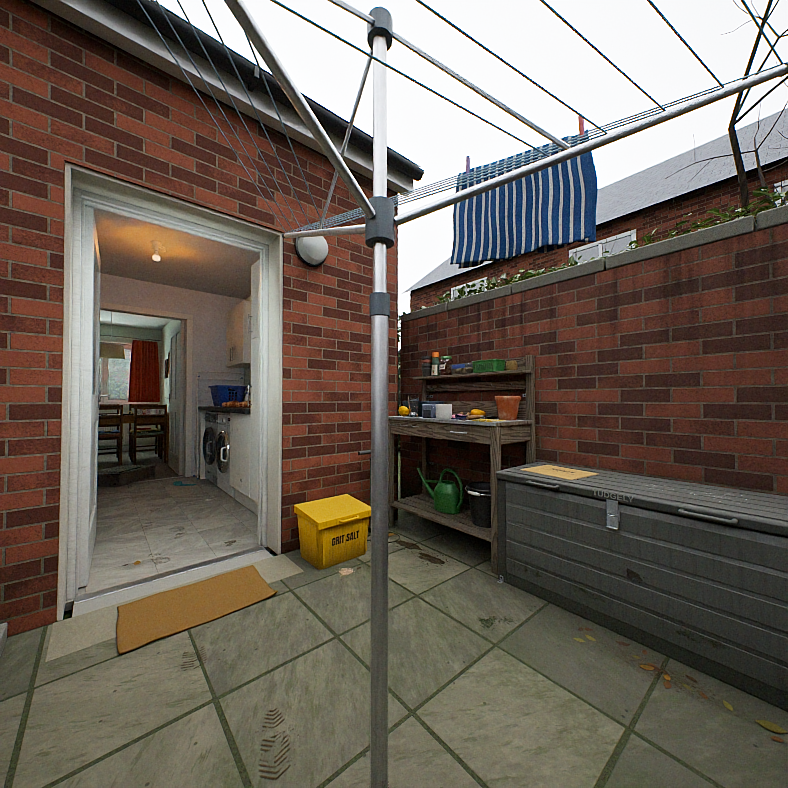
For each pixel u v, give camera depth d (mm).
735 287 1569
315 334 2397
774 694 1143
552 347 2191
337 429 2500
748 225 1538
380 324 779
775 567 1138
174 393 4880
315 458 2385
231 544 2380
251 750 988
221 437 3722
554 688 1195
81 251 1799
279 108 2153
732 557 1213
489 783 903
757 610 1168
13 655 1363
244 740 1017
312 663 1306
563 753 979
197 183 1943
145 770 938
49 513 1549
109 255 3485
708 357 1634
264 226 2188
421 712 1102
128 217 2761
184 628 1496
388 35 800
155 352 7092
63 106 1600
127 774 929
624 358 1891
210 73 1905
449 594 1762
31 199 1528
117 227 2921
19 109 1512
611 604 1492
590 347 2022
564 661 1318
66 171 1610
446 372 2692
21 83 1518
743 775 932
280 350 2247
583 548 1578
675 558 1330
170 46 1787
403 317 3263
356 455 2604
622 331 1900
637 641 1425
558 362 2161
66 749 998
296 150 2327
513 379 2394
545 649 1380
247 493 3012
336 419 2496
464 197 800
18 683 1229
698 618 1279
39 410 1533
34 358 1525
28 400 1512
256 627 1511
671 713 1108
